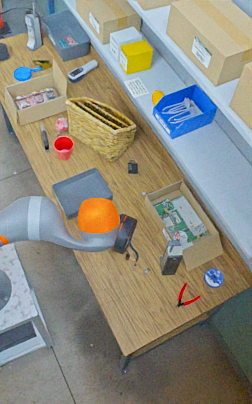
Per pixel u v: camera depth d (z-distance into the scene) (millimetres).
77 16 1921
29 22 2447
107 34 1776
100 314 2583
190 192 2000
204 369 2442
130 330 1713
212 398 2358
